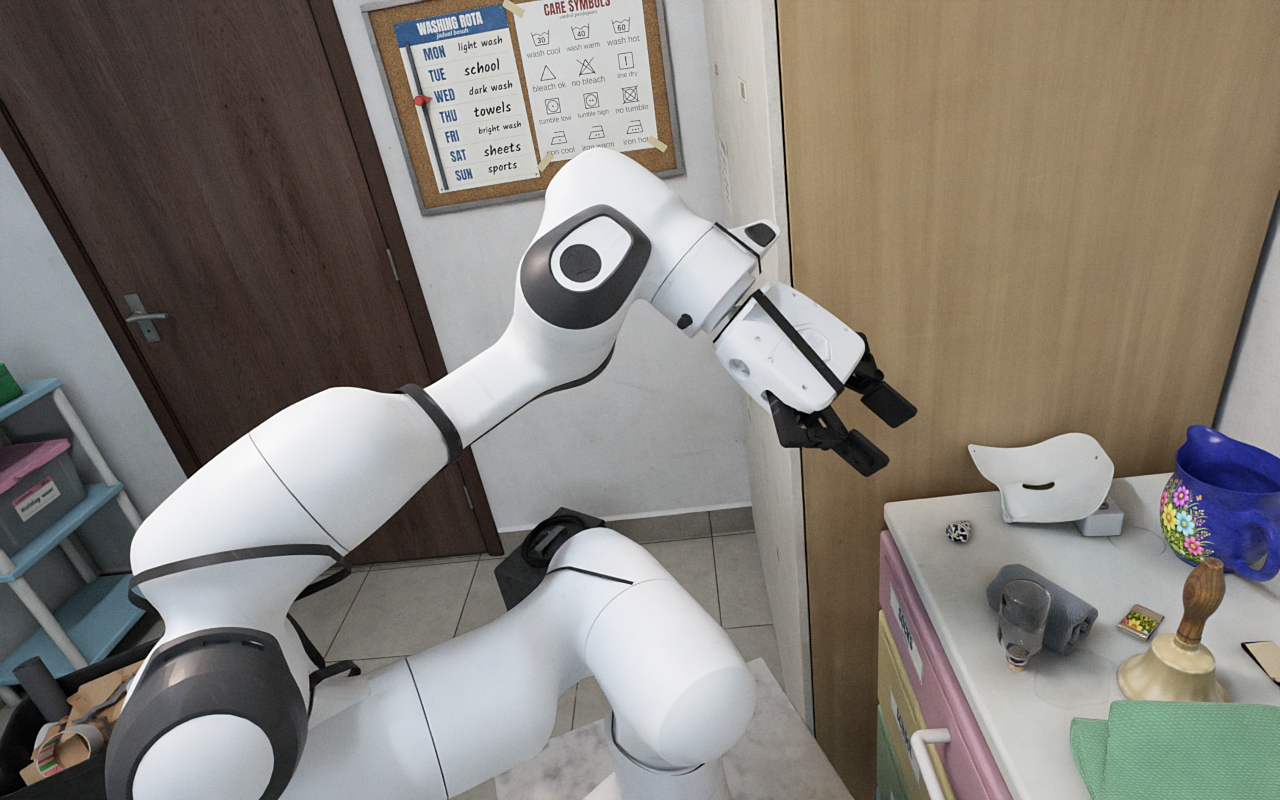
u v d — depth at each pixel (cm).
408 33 164.5
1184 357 88.7
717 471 221.8
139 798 37.7
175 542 43.2
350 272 194.7
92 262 196.3
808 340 58.0
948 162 78.5
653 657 53.6
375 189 182.1
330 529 46.3
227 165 181.8
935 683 76.6
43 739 138.9
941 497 94.0
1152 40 72.2
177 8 164.9
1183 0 70.4
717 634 55.8
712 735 51.4
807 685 120.0
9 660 214.2
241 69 170.7
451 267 192.8
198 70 171.1
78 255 193.6
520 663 53.6
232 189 184.7
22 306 202.9
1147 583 76.0
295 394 214.0
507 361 63.6
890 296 86.2
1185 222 80.7
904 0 71.1
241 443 46.8
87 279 196.8
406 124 174.4
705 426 214.1
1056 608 68.8
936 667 76.3
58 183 185.6
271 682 41.8
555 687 56.4
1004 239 82.3
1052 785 59.2
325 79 171.1
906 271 84.6
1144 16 71.2
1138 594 75.0
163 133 178.5
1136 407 92.3
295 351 207.0
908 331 88.3
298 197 185.2
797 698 134.6
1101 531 82.8
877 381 60.8
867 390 61.6
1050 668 68.8
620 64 166.2
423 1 161.3
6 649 217.2
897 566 89.5
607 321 54.8
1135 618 71.9
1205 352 88.2
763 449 143.6
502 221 186.3
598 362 63.8
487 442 219.6
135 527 230.3
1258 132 76.0
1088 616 68.5
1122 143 76.9
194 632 41.6
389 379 210.4
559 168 178.3
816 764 83.4
